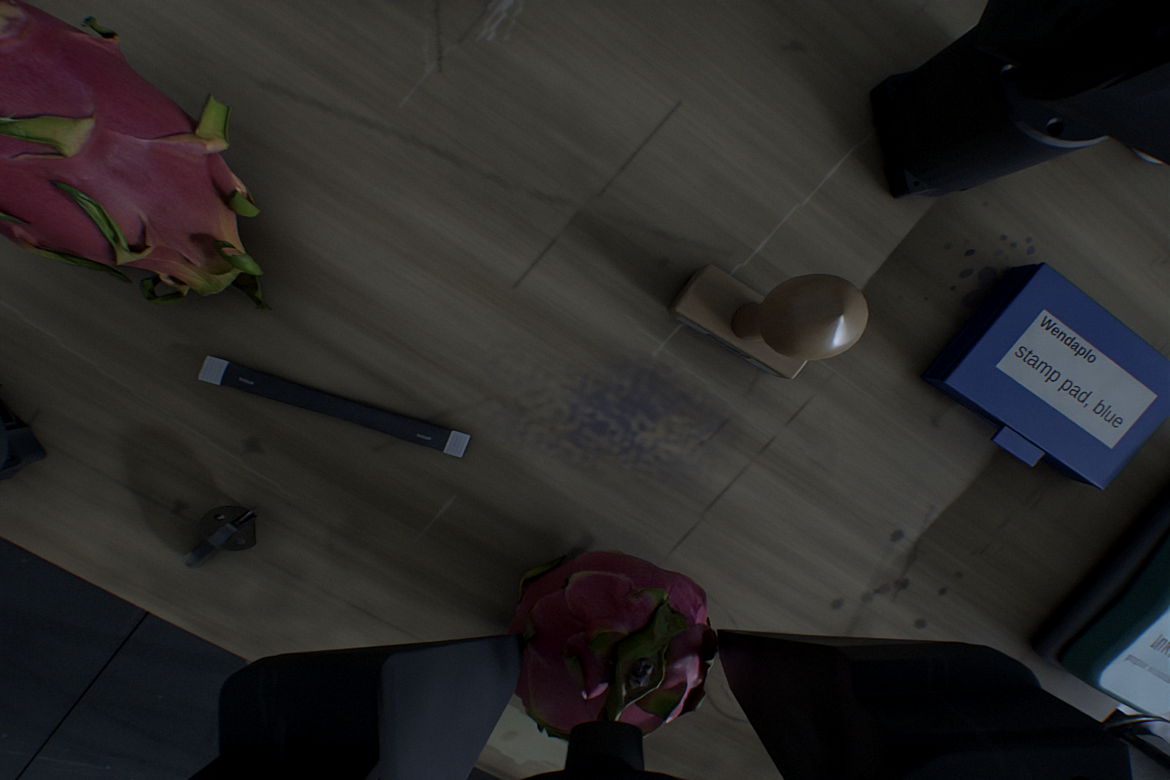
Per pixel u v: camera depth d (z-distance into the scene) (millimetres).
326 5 181
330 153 190
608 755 56
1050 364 212
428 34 185
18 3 120
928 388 226
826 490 231
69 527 206
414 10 184
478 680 117
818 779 88
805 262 212
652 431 219
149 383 199
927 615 247
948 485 235
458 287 202
